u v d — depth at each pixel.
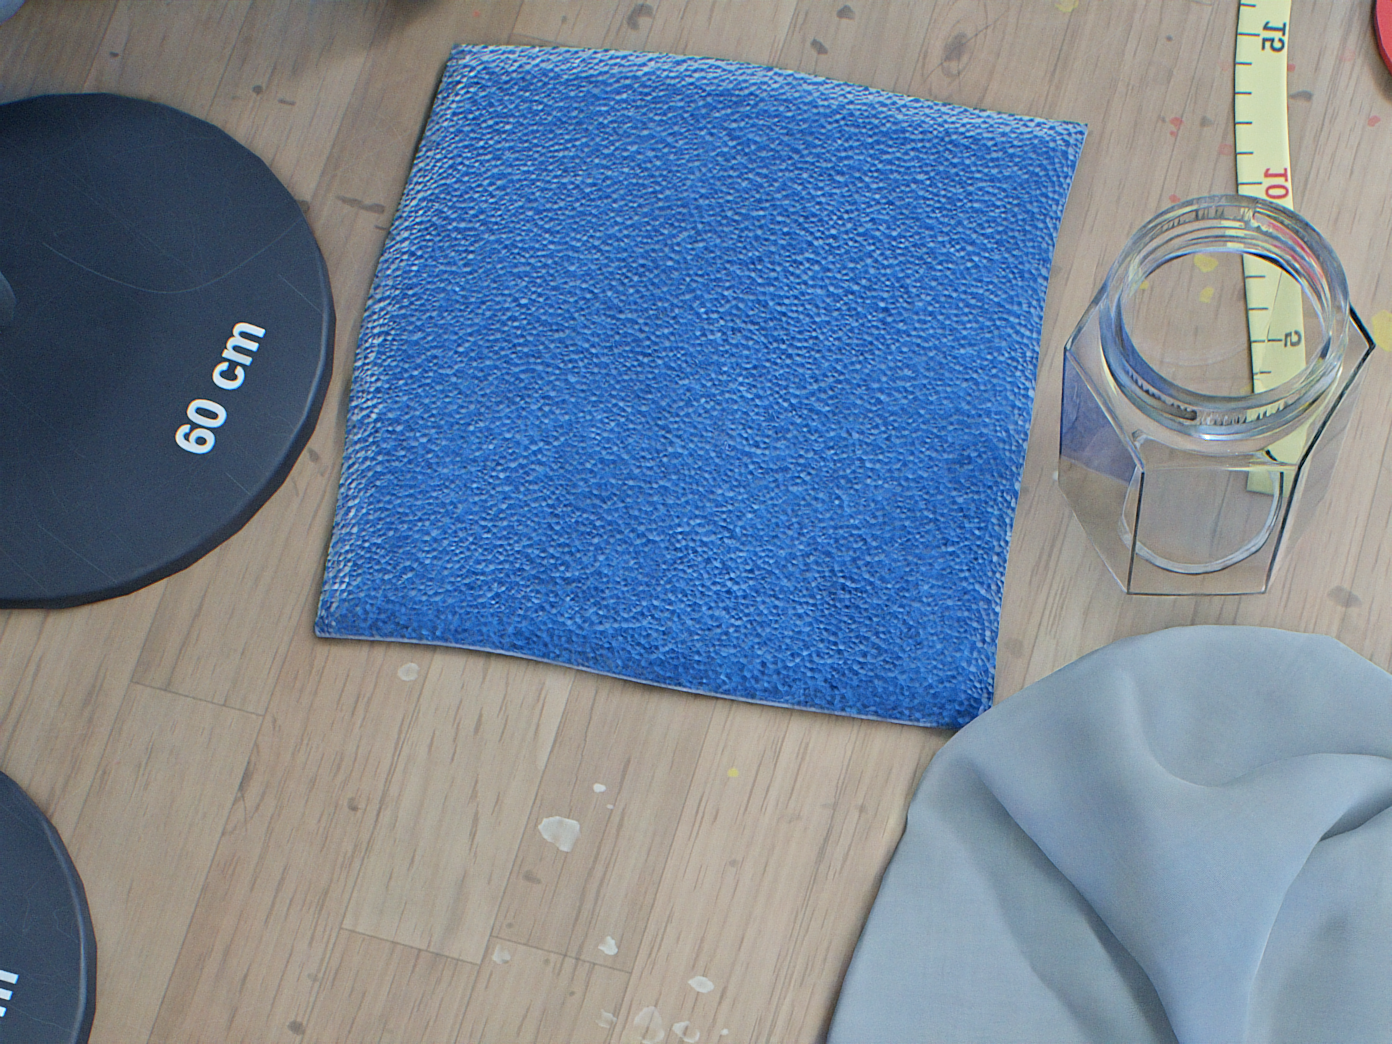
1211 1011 0.546
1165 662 0.576
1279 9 0.634
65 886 0.579
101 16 0.649
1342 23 0.634
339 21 0.645
